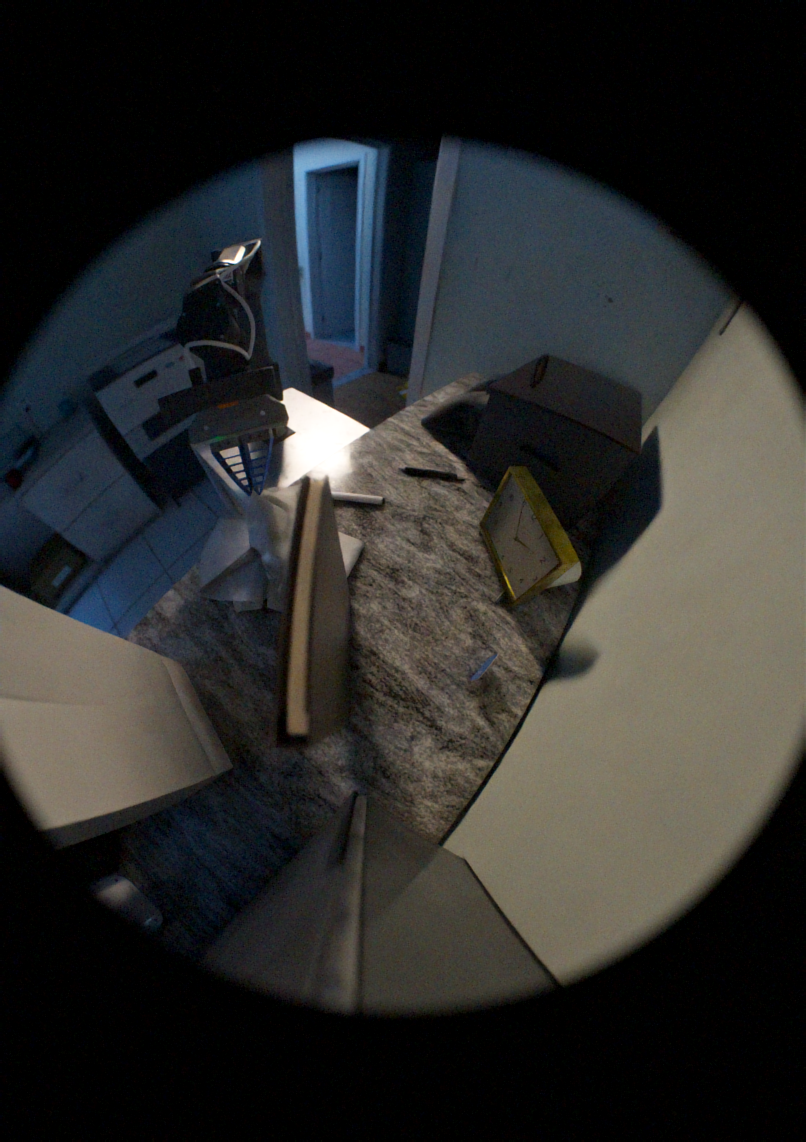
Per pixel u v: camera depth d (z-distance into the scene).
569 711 0.264
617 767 0.151
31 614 0.106
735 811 0.051
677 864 0.058
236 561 0.372
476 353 0.737
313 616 0.137
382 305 1.874
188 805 0.240
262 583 0.367
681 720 0.124
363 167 0.908
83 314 0.570
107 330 0.751
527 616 0.405
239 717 0.305
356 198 1.512
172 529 1.427
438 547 0.446
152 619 0.344
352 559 0.404
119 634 1.106
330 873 0.098
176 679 0.276
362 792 0.282
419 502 0.485
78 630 0.154
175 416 0.208
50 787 0.060
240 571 0.387
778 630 0.079
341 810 0.210
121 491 1.117
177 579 1.290
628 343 0.445
